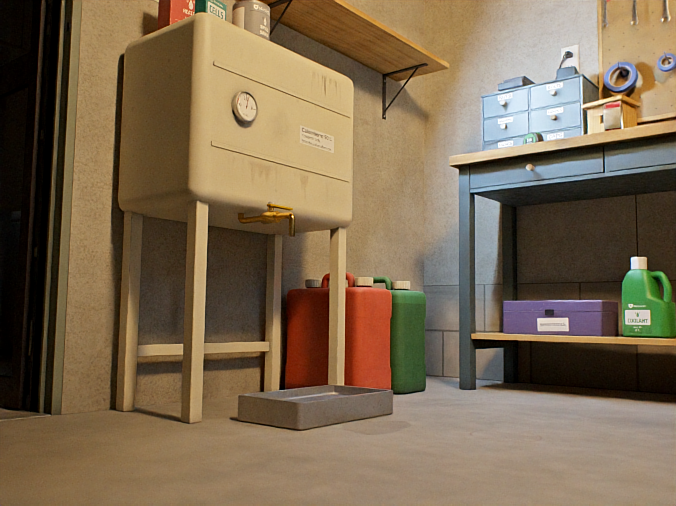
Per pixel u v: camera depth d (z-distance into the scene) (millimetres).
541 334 2332
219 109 1636
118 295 1801
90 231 1746
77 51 1743
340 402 1580
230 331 2102
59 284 1674
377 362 2080
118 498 911
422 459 1191
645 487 1012
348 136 2033
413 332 2265
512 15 2834
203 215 1609
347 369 2039
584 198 2509
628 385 2414
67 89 1722
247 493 946
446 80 3016
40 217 1735
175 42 1667
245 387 2140
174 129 1640
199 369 1577
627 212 2471
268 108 1769
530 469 1123
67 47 1739
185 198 1606
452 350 2880
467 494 957
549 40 2719
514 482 1032
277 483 1005
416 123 3021
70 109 1720
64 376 1672
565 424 1616
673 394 2319
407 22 3003
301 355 2179
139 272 1776
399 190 2886
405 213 2914
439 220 2980
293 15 2285
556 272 2623
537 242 2682
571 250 2592
